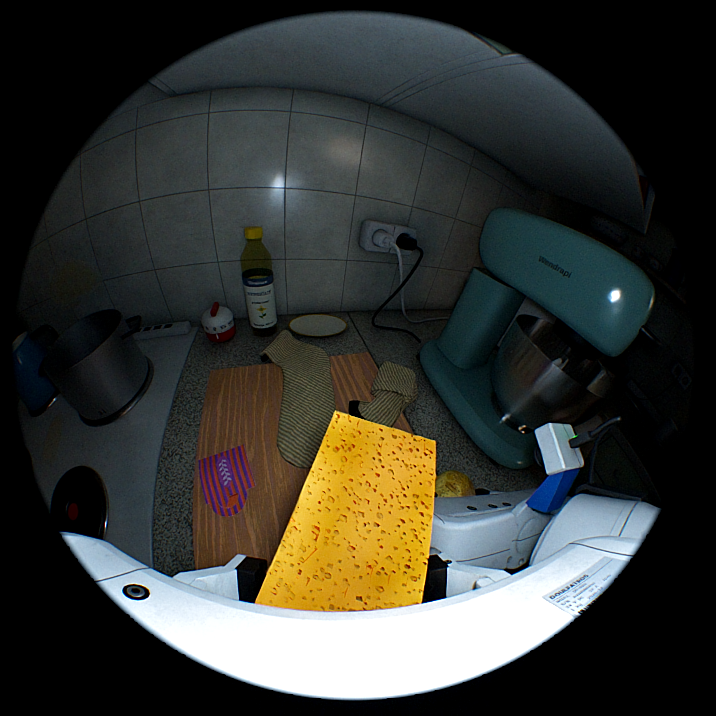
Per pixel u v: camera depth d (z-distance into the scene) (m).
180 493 0.193
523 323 0.324
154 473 0.204
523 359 0.241
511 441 0.285
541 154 0.231
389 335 0.527
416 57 0.104
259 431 0.282
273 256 0.421
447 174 0.396
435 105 0.218
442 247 0.538
